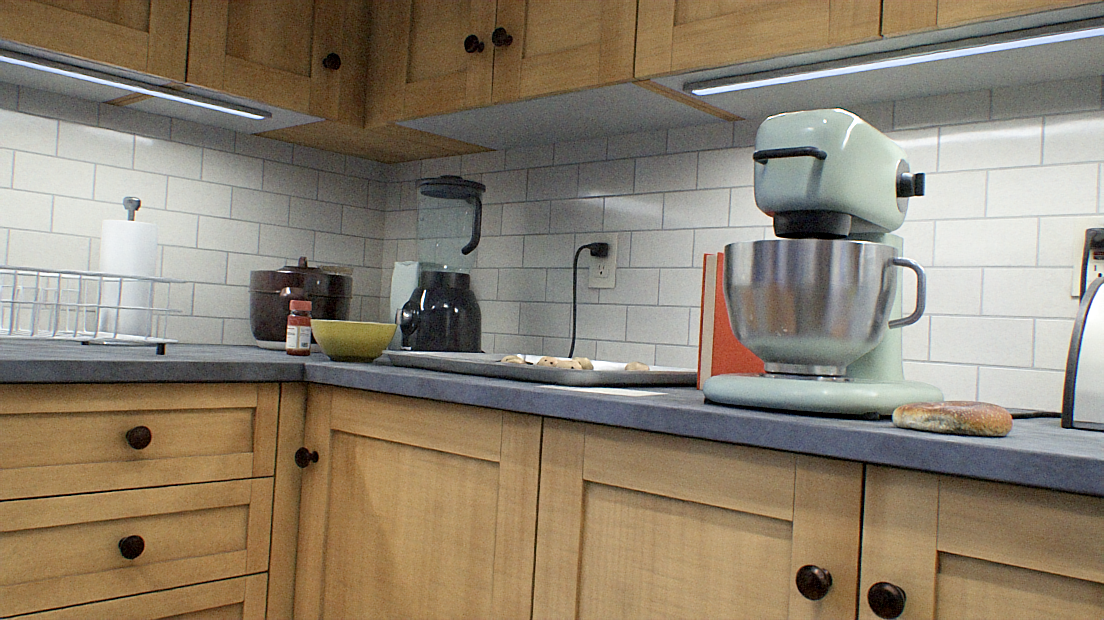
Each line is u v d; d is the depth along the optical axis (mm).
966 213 1421
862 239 1187
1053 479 761
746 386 1029
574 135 1918
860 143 1051
